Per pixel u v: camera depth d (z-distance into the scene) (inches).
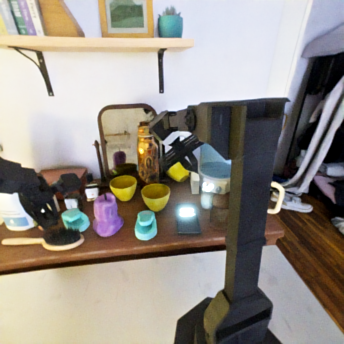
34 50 26.17
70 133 33.51
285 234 69.76
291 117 93.49
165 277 20.03
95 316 17.01
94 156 35.85
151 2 24.09
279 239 67.77
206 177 31.00
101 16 24.24
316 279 55.21
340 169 82.63
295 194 89.31
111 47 22.91
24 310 17.65
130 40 22.59
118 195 29.01
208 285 19.24
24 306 17.94
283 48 32.30
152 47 23.43
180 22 24.52
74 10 26.61
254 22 29.82
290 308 17.44
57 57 28.60
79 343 15.46
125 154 32.34
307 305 17.68
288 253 62.71
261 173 8.30
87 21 27.25
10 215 23.84
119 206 29.12
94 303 17.93
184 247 23.25
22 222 24.38
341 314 47.92
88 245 22.72
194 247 23.86
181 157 23.07
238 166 8.13
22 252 22.04
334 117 67.37
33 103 30.82
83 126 33.28
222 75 32.51
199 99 33.75
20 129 32.25
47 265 22.48
